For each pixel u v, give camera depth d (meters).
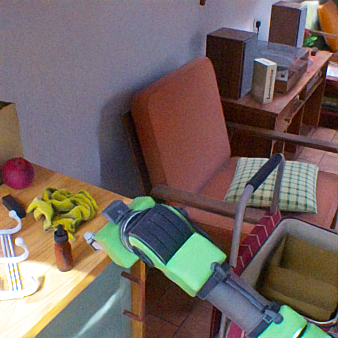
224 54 2.163
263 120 2.196
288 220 1.324
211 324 1.218
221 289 0.553
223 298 0.551
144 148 1.740
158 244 0.564
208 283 0.553
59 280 0.855
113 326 1.167
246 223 1.746
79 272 0.876
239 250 1.166
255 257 1.183
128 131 1.727
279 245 1.361
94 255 0.919
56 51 1.443
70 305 0.955
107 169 1.907
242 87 2.215
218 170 2.142
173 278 0.585
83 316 1.016
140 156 1.791
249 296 0.542
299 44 3.004
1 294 0.789
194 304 1.963
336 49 3.695
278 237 1.328
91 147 1.764
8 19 1.231
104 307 1.094
